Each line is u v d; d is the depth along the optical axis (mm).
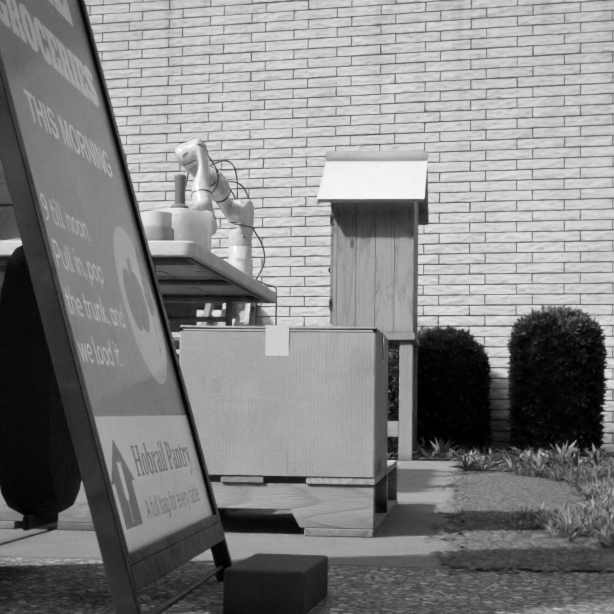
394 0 9544
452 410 8214
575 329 8140
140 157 9980
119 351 1769
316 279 9560
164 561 1667
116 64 10082
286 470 2891
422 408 8208
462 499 4067
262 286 5499
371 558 2466
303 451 2891
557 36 9223
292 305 9595
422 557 2495
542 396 8118
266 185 9706
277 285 9634
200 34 9918
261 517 3360
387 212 7438
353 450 2880
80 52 2072
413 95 9462
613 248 9029
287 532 2962
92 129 1999
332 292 7486
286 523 3194
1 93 1533
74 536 2802
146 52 10023
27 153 1579
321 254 9563
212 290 5596
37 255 1517
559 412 8109
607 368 8998
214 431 2913
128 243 2031
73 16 2097
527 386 8152
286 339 2910
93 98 2074
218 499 2911
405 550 2616
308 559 1894
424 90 9445
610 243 9035
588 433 8092
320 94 9643
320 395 2895
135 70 10037
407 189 7419
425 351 8286
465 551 2554
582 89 9154
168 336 2123
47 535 2815
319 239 9574
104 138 2072
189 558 1814
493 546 2641
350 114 9575
